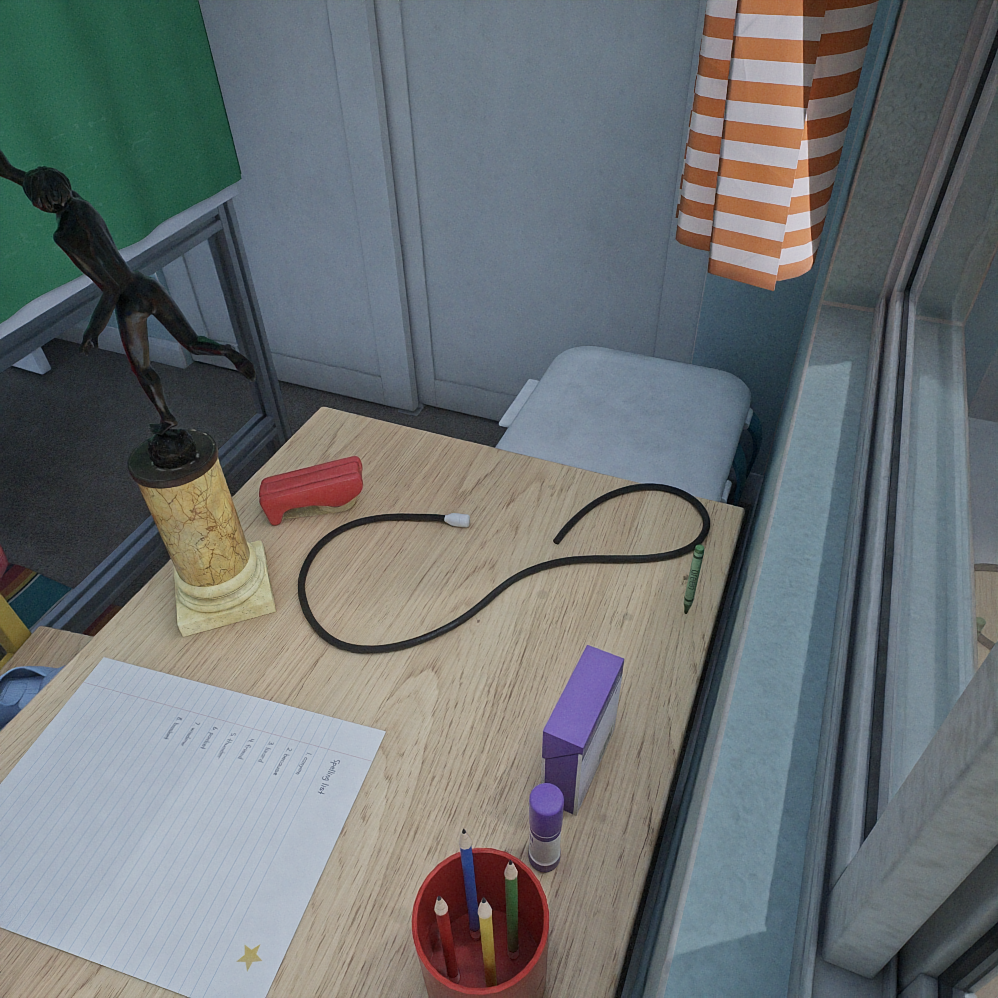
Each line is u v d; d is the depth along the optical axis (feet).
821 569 1.650
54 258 3.748
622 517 2.732
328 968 1.701
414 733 2.122
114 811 1.974
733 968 1.097
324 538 2.655
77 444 6.919
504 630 2.376
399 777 2.028
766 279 2.273
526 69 4.990
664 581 2.507
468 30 4.976
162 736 2.129
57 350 8.126
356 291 6.499
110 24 3.770
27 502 6.357
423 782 2.016
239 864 1.868
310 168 5.915
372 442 3.084
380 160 5.613
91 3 3.655
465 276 6.160
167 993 1.672
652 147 4.992
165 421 2.003
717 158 2.309
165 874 1.854
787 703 1.411
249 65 5.569
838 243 2.363
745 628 1.540
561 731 1.755
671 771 2.024
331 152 5.757
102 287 1.713
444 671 2.270
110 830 1.937
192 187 4.503
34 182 1.558
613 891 1.805
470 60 5.090
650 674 2.245
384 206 5.843
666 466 3.538
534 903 1.588
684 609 2.395
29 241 3.619
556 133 5.173
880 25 3.954
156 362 7.905
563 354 4.269
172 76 4.170
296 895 1.812
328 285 6.575
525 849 1.882
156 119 4.151
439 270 6.219
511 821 1.934
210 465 2.112
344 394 7.305
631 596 2.464
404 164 5.719
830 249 3.006
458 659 2.300
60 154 3.678
